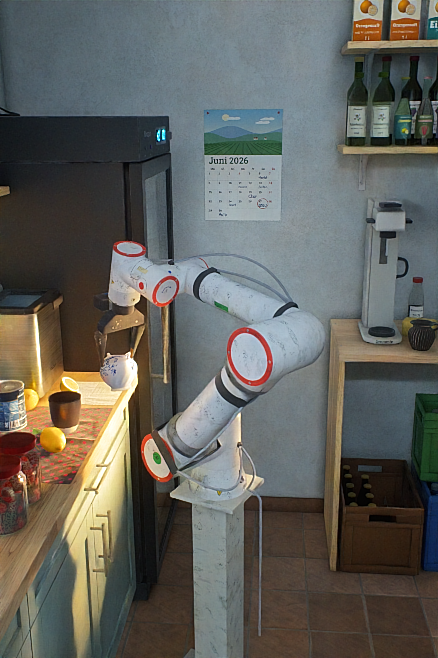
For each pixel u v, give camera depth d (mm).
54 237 2201
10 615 1218
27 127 2111
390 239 2600
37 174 2149
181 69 2678
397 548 2705
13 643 1334
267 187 2775
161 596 2628
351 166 2729
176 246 2874
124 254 1673
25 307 1984
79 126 2098
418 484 2867
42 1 2650
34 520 1458
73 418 1830
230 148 2744
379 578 2722
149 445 1657
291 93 2671
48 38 2685
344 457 3083
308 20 2594
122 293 1726
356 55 2615
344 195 2762
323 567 2787
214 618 1883
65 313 2270
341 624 2481
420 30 2574
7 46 2706
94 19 2653
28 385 2029
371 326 2700
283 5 2587
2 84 2725
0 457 1425
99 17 2649
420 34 2578
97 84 2718
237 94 2687
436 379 2947
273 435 3080
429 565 2746
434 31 2366
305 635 2430
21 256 2228
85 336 2288
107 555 1961
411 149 2454
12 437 1513
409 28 2369
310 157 2732
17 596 1249
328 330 2924
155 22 2638
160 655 2345
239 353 1380
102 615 2023
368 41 2368
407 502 2925
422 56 2598
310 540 2962
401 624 2480
